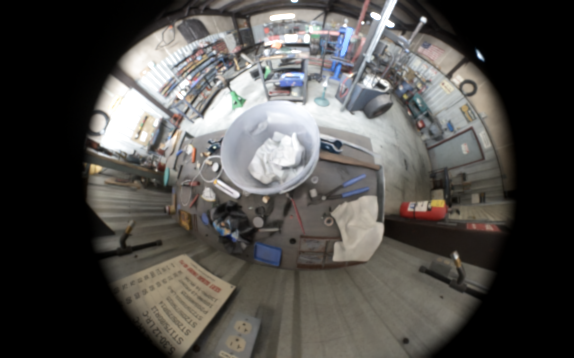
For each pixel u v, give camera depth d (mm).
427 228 226
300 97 1282
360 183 346
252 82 1583
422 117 1316
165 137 1017
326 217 325
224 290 117
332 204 333
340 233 316
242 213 313
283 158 259
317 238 290
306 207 329
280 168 262
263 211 304
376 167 326
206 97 1215
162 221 204
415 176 1292
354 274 280
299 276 304
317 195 321
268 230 305
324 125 1350
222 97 1512
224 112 1402
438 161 1075
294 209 328
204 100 1211
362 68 523
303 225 320
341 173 350
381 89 888
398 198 1205
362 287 187
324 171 349
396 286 111
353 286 192
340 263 292
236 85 1592
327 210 329
